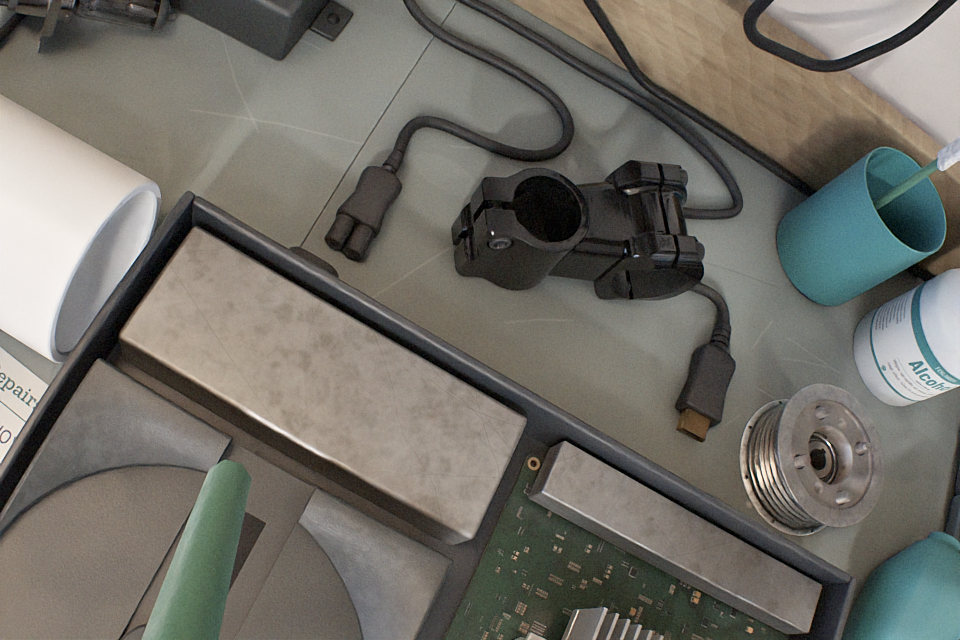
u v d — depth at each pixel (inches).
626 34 15.43
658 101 16.30
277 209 12.82
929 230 14.51
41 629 8.35
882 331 15.07
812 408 13.75
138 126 12.49
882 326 15.11
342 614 9.59
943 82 14.47
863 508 13.32
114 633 8.64
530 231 14.14
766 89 15.14
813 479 13.27
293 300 11.00
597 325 14.03
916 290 14.62
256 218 12.65
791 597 12.18
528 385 13.23
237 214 12.57
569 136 14.95
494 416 11.40
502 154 14.44
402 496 10.62
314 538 9.66
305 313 11.00
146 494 9.30
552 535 12.04
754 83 15.15
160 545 9.16
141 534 9.13
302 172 13.17
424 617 9.71
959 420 16.40
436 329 13.03
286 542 9.67
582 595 11.87
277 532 9.76
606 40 15.76
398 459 10.76
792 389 15.00
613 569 12.17
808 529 14.02
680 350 14.43
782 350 15.23
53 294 8.94
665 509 11.97
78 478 9.03
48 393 9.31
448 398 11.27
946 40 13.63
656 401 13.92
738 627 12.51
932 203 14.46
